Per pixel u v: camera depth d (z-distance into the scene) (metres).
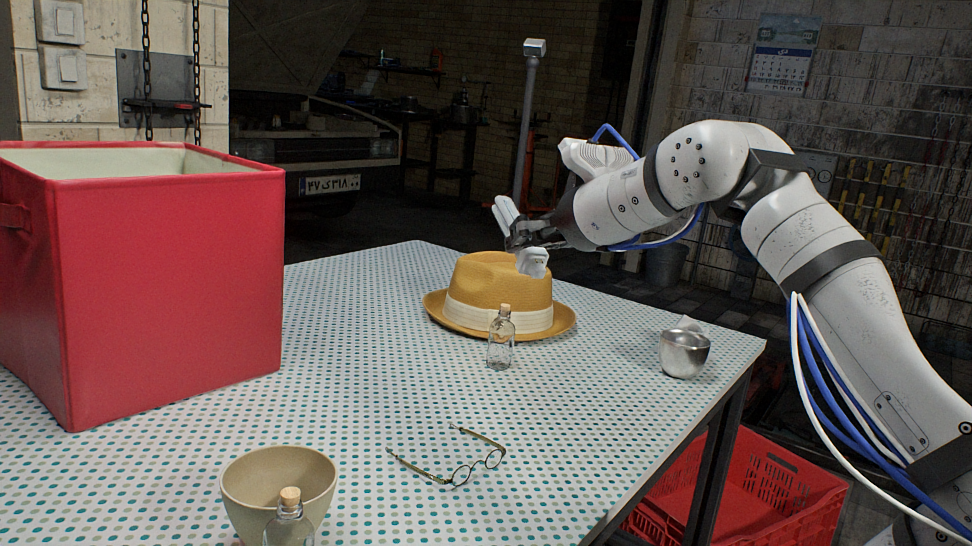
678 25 4.228
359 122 4.796
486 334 1.155
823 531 1.847
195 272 0.793
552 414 0.903
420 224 5.430
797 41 3.972
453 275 1.205
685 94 4.397
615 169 0.735
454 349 1.081
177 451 0.727
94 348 0.724
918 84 3.683
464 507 0.687
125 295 0.735
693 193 0.574
